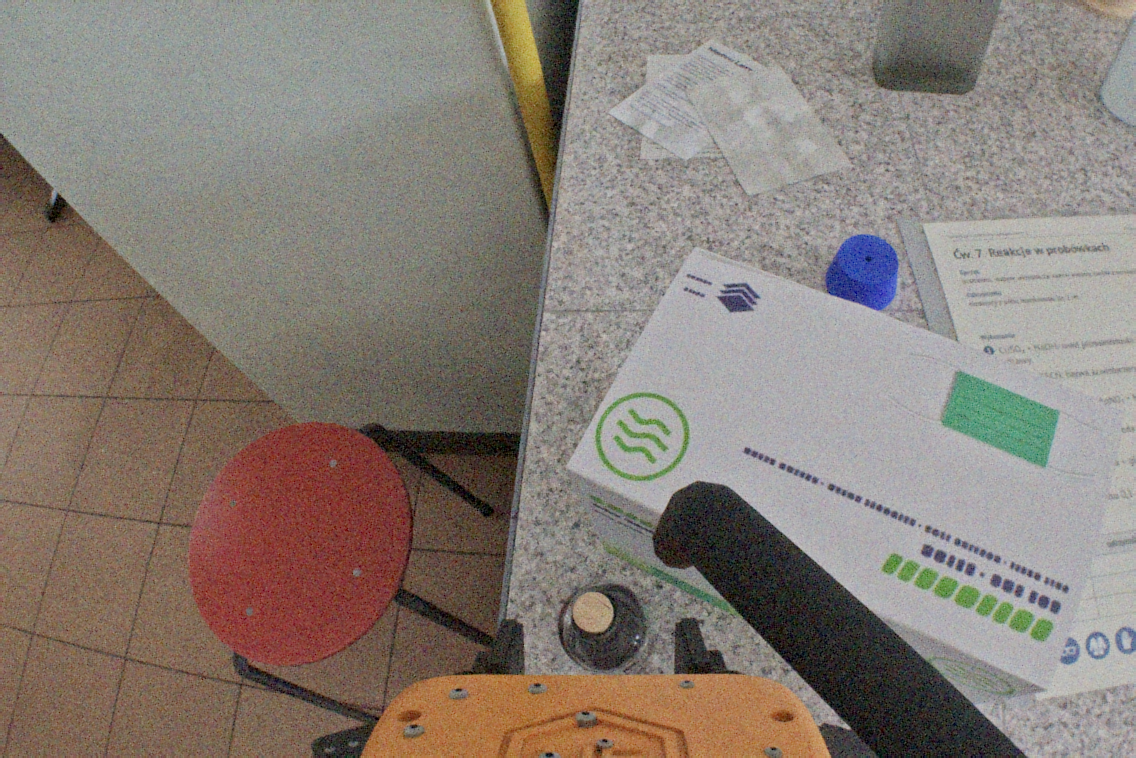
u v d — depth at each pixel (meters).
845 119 0.498
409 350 1.053
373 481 0.823
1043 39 0.513
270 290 0.937
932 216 0.444
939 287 0.420
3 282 1.944
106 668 1.292
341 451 0.849
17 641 1.349
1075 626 0.312
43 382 1.701
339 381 1.171
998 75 0.499
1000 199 0.443
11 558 1.455
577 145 0.525
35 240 2.007
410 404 1.226
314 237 0.824
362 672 1.223
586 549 0.381
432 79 0.604
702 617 0.354
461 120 0.646
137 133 0.677
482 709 0.152
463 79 0.602
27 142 0.689
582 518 0.390
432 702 0.157
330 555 0.787
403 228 0.797
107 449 1.555
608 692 0.159
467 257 0.837
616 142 0.520
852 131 0.491
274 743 1.179
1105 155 0.447
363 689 1.208
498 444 1.331
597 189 0.500
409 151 0.687
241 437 1.505
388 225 0.794
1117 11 0.512
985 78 0.499
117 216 0.808
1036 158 0.455
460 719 0.148
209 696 1.237
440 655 1.219
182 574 1.370
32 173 2.207
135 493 1.483
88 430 1.593
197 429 1.536
